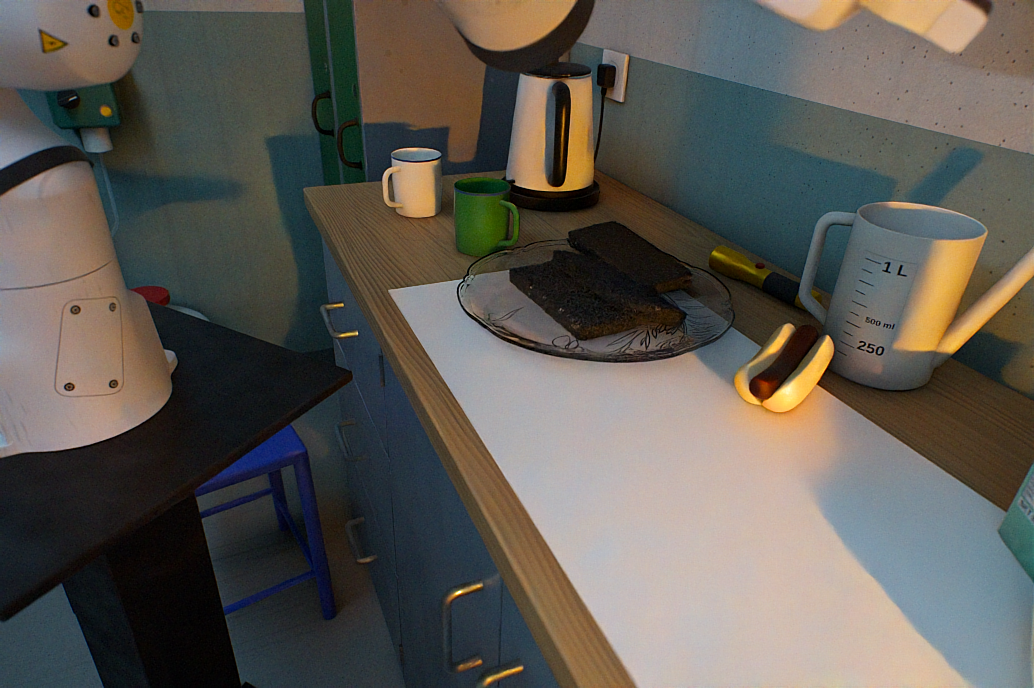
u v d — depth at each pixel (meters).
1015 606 0.487
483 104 1.465
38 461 0.578
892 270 0.671
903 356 0.703
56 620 1.495
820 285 0.973
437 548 0.829
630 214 1.192
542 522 0.540
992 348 0.771
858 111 0.873
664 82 1.215
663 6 1.184
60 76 0.466
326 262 1.298
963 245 0.647
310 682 1.382
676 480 0.588
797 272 1.008
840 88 0.891
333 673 1.400
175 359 0.711
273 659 1.424
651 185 1.302
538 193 1.188
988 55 0.725
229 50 1.807
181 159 1.880
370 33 1.316
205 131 1.871
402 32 1.338
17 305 0.542
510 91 1.475
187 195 1.926
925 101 0.793
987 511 0.568
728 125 1.087
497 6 0.400
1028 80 0.696
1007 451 0.644
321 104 1.797
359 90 1.364
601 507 0.557
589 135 1.181
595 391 0.703
